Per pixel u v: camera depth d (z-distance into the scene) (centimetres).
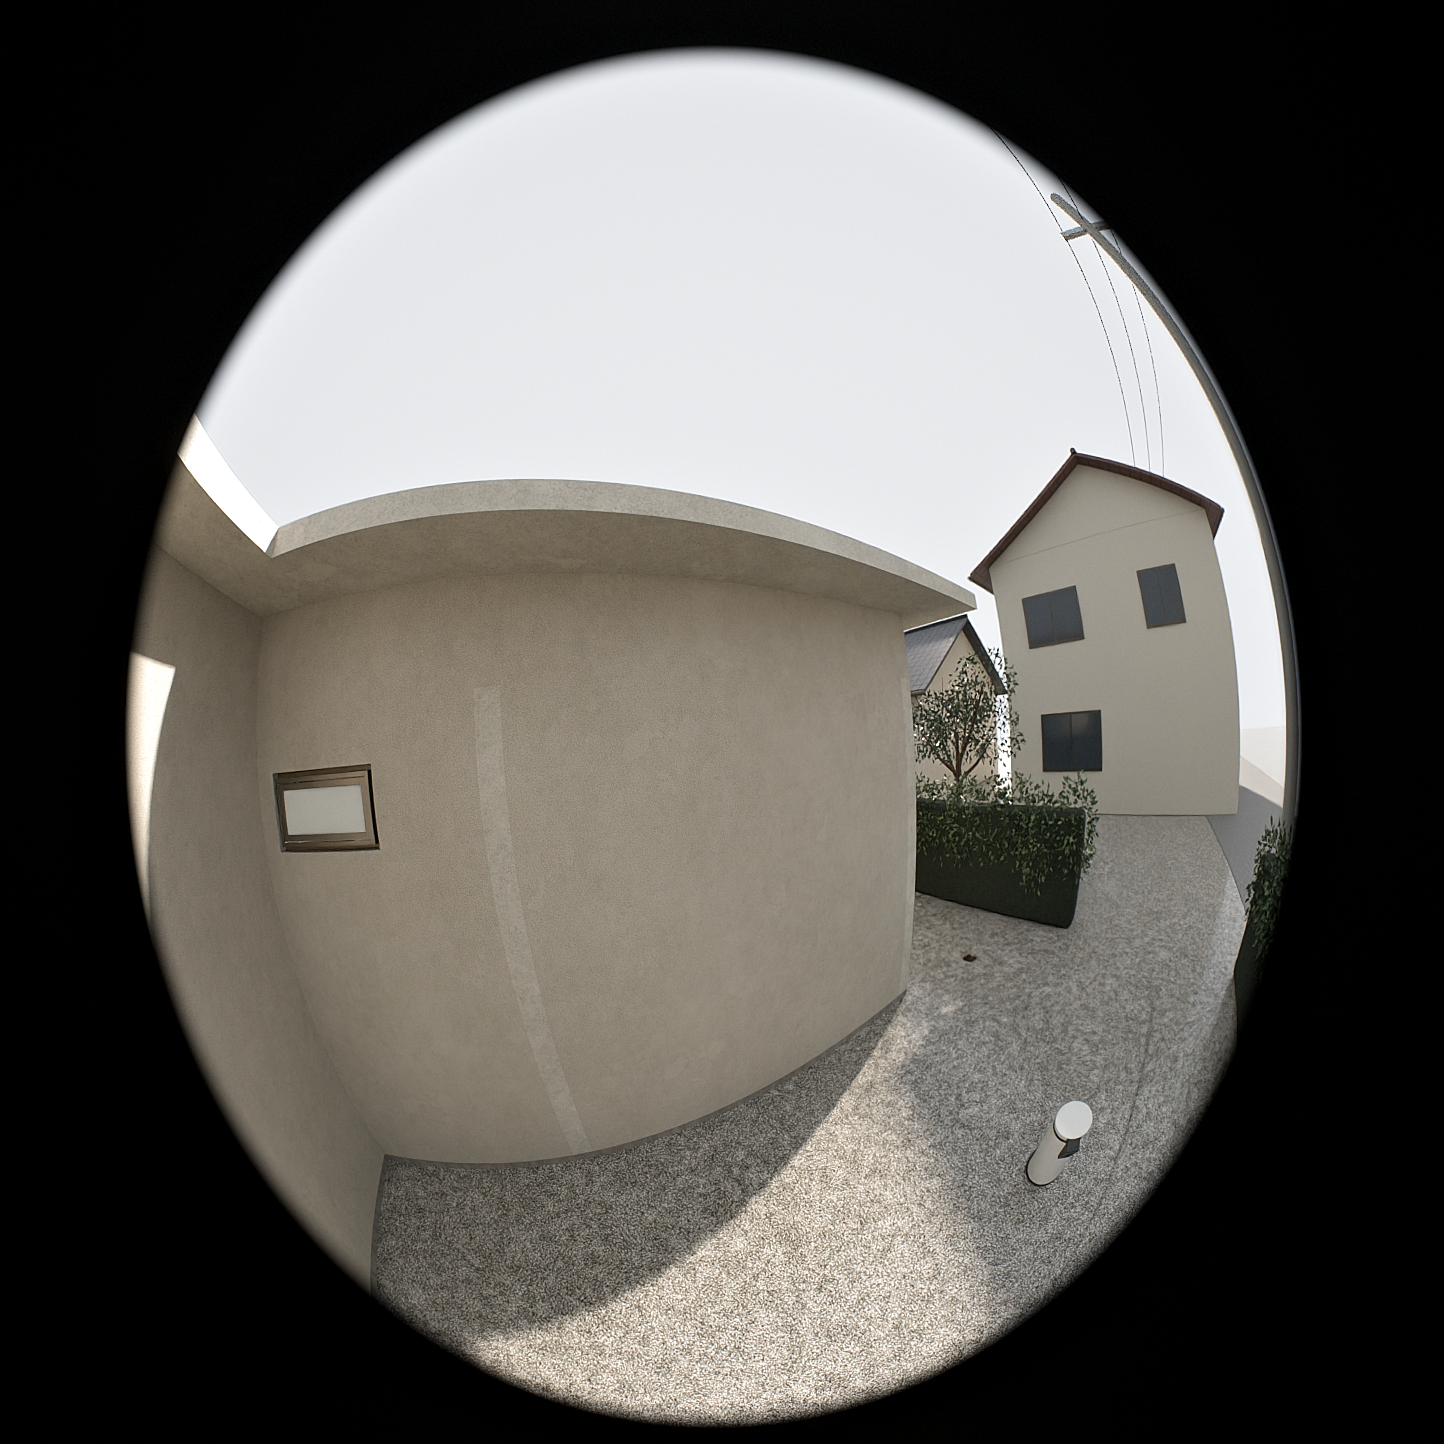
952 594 229.4
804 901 219.5
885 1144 136.7
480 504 99.8
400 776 125.0
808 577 200.9
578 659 165.1
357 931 106.2
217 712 45.4
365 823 115.0
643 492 127.2
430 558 115.2
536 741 155.5
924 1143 125.8
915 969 306.8
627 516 126.5
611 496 121.6
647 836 177.3
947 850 416.6
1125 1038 88.8
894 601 243.2
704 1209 115.4
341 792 109.8
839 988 234.3
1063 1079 106.3
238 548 35.1
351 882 107.8
